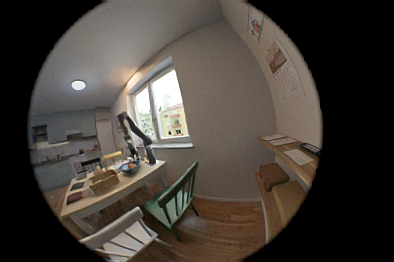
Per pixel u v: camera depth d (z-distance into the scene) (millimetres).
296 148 117
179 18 404
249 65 436
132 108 1785
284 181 167
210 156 821
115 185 509
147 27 480
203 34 565
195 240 321
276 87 281
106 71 986
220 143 747
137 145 1690
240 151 636
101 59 680
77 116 1607
